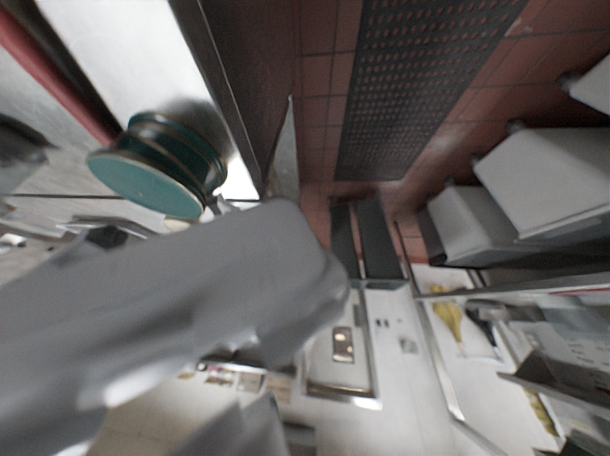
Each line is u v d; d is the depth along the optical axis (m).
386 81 0.729
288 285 0.064
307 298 0.073
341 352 8.619
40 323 0.055
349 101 0.812
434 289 2.365
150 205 0.175
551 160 0.630
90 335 0.054
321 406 1.852
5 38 0.094
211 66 0.124
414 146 0.992
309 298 0.073
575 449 0.836
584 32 0.565
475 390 1.835
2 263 0.955
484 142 0.936
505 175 0.778
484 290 0.817
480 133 0.894
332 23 0.599
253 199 0.266
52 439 0.050
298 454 1.498
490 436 1.644
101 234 0.098
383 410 1.800
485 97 0.751
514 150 0.751
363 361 2.129
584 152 0.597
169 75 0.118
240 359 2.138
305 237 0.083
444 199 1.125
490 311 1.107
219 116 0.142
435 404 1.797
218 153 0.177
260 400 0.083
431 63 0.668
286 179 1.048
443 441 1.648
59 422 0.050
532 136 0.701
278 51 0.344
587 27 0.555
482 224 0.893
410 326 2.228
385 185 1.320
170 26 0.097
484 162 0.881
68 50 0.111
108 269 0.070
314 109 0.863
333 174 1.265
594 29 0.558
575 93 0.592
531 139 0.699
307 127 0.954
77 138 0.178
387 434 1.701
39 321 0.055
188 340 0.058
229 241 0.082
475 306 0.970
